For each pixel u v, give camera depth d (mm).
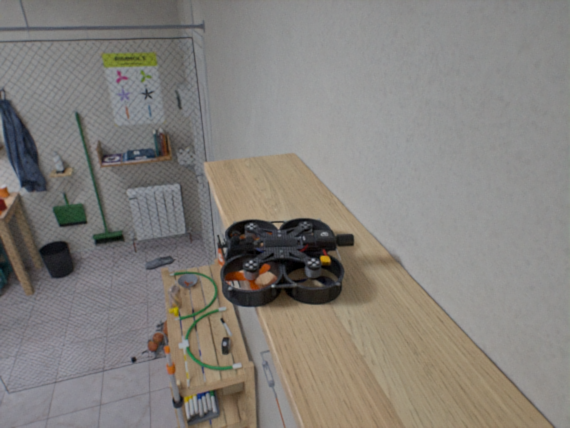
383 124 509
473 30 348
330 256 489
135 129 3537
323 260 469
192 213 4110
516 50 310
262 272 474
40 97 3194
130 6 3087
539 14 288
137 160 3452
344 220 612
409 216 483
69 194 3631
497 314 369
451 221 411
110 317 3252
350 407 338
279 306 445
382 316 433
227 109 1619
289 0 765
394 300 455
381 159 526
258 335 1705
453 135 390
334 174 681
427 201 445
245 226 531
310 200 669
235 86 1392
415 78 433
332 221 609
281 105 912
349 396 347
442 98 397
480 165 362
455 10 364
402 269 506
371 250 542
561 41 276
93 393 2643
